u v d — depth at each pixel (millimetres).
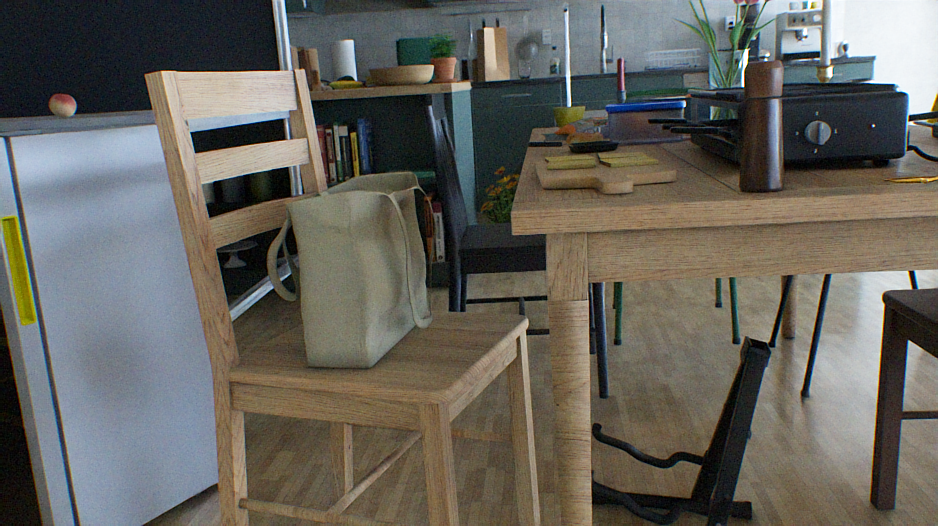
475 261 2307
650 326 3003
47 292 1569
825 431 2068
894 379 1633
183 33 3522
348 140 3682
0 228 1487
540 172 1313
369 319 1336
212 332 1385
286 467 2052
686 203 1033
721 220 1033
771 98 1055
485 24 6005
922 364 2476
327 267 1329
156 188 1765
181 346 1846
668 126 1463
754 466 1909
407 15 6100
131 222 1717
